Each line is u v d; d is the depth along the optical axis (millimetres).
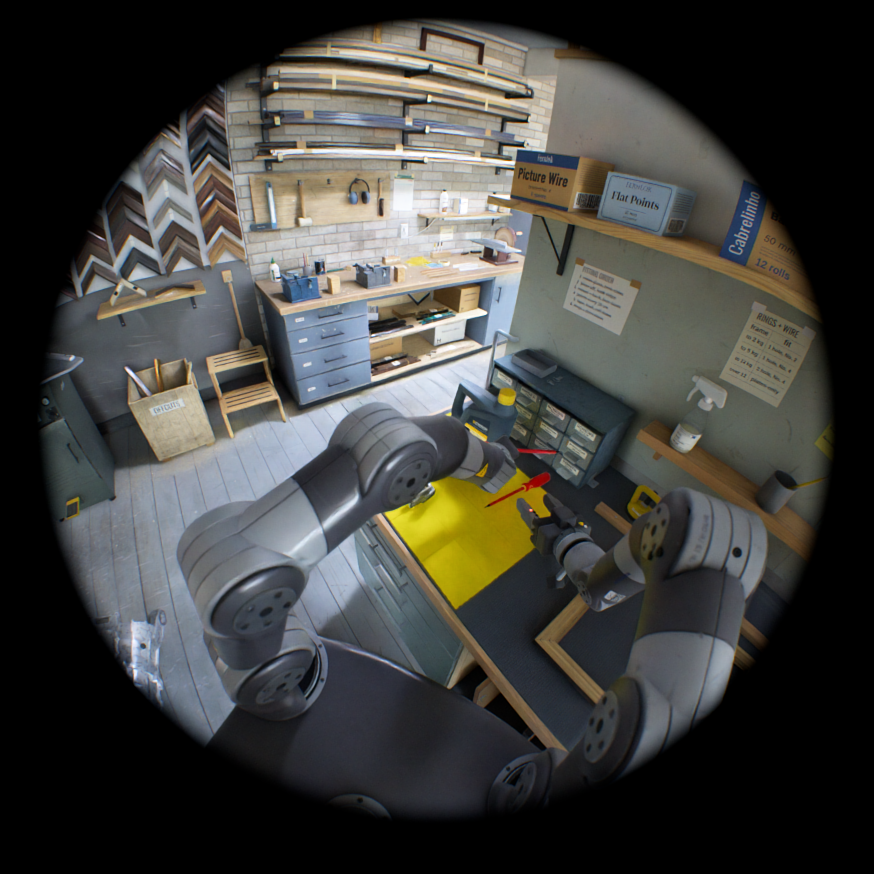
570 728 591
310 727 391
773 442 731
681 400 893
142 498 1924
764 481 771
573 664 670
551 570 858
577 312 1062
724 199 659
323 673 442
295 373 2395
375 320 2979
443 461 367
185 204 1907
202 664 1312
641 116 718
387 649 1461
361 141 2334
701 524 248
